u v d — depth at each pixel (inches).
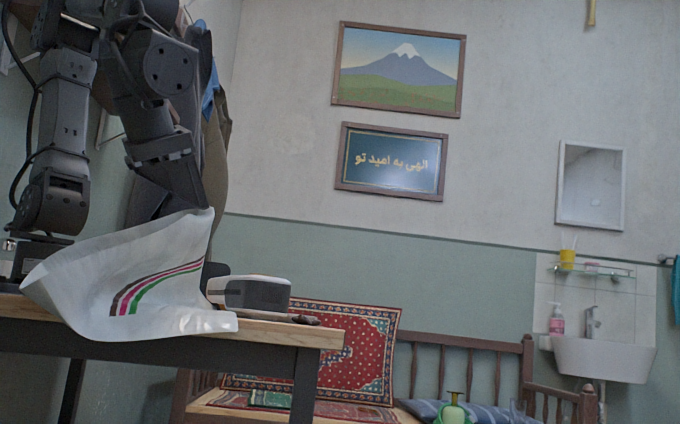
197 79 76.34
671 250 130.22
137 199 70.65
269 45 132.84
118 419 80.13
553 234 129.42
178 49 27.35
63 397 57.65
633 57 136.89
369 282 125.65
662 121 134.81
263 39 132.98
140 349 29.99
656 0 139.34
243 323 29.67
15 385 50.98
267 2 134.40
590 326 123.89
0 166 44.47
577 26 137.41
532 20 137.09
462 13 136.49
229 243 125.39
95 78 53.71
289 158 129.00
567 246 129.16
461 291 126.39
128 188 72.26
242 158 128.45
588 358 112.48
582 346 112.51
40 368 55.11
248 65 131.84
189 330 28.46
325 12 134.78
